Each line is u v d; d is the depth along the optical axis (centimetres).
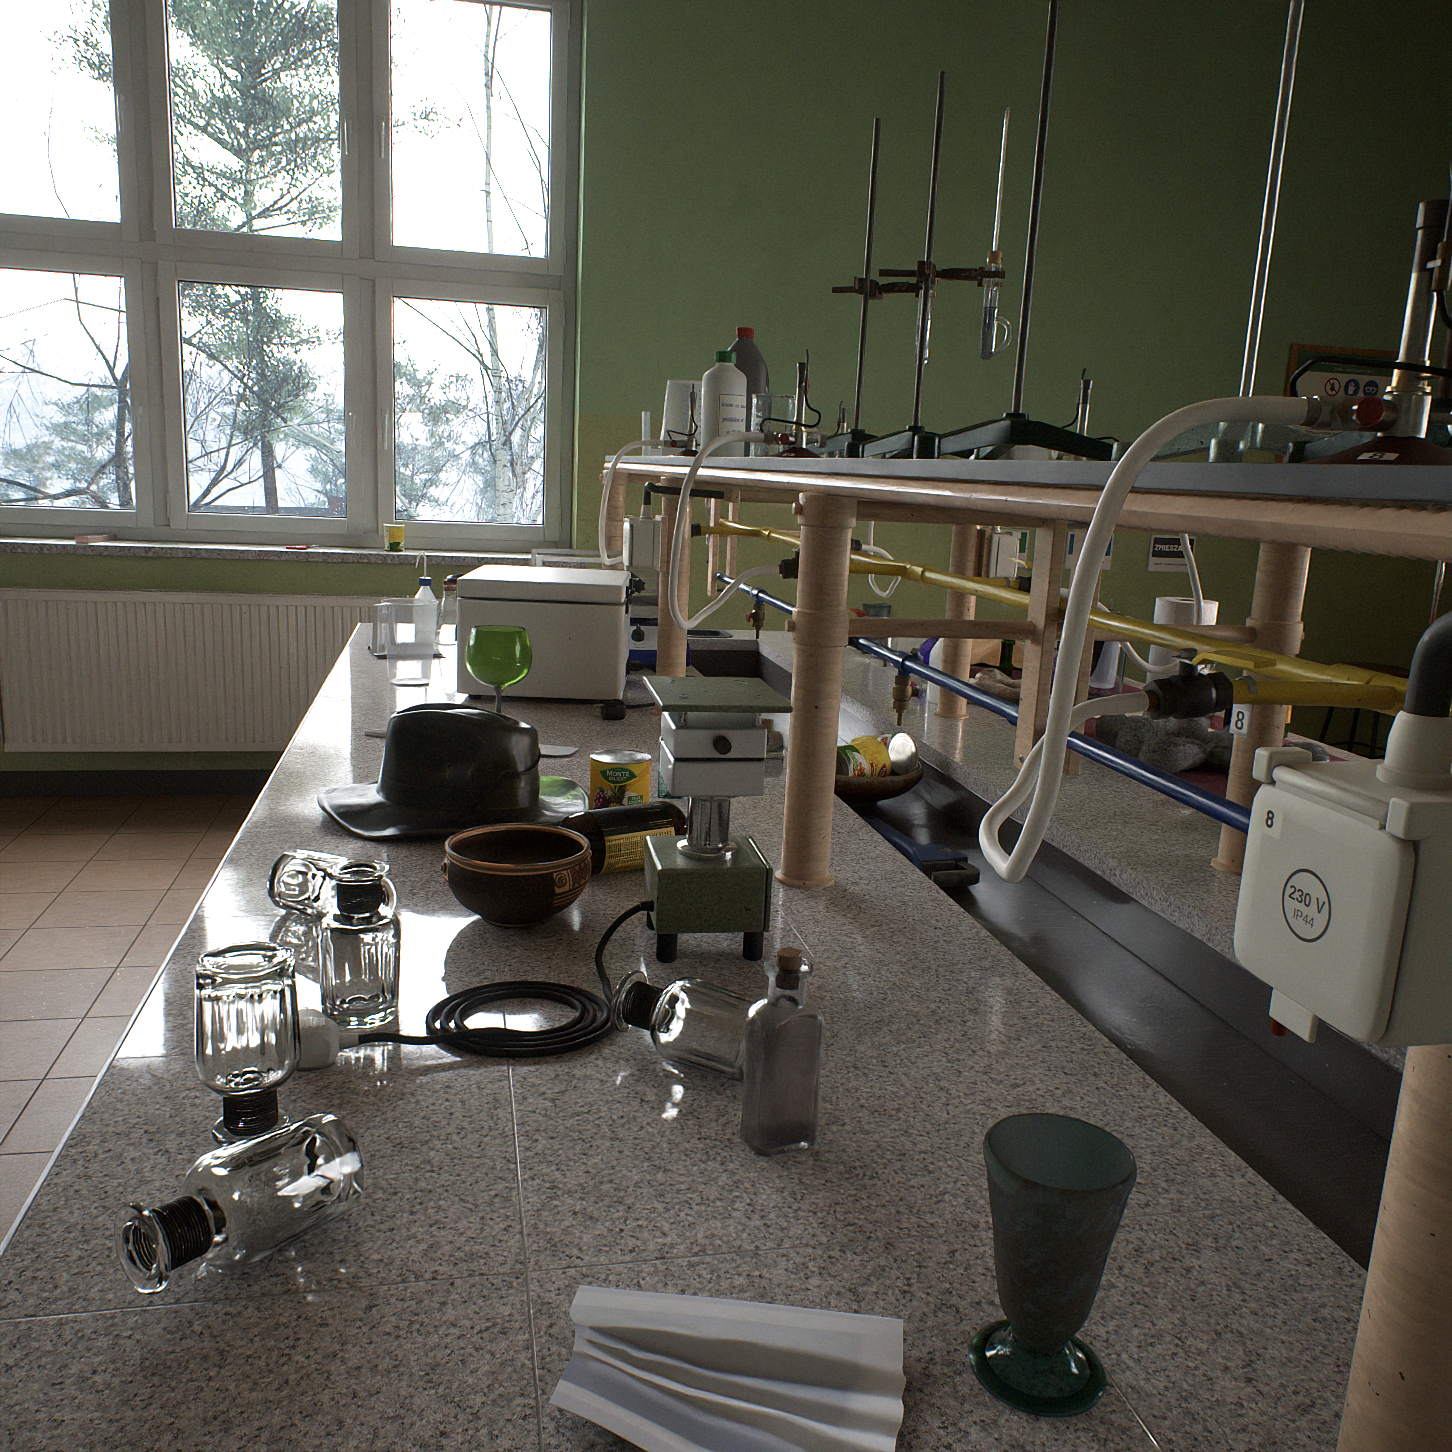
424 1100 90.2
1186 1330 69.5
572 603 235.0
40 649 446.2
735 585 182.3
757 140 471.1
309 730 206.2
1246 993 130.1
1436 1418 48.8
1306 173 519.7
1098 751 131.7
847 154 479.1
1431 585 576.3
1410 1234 48.7
